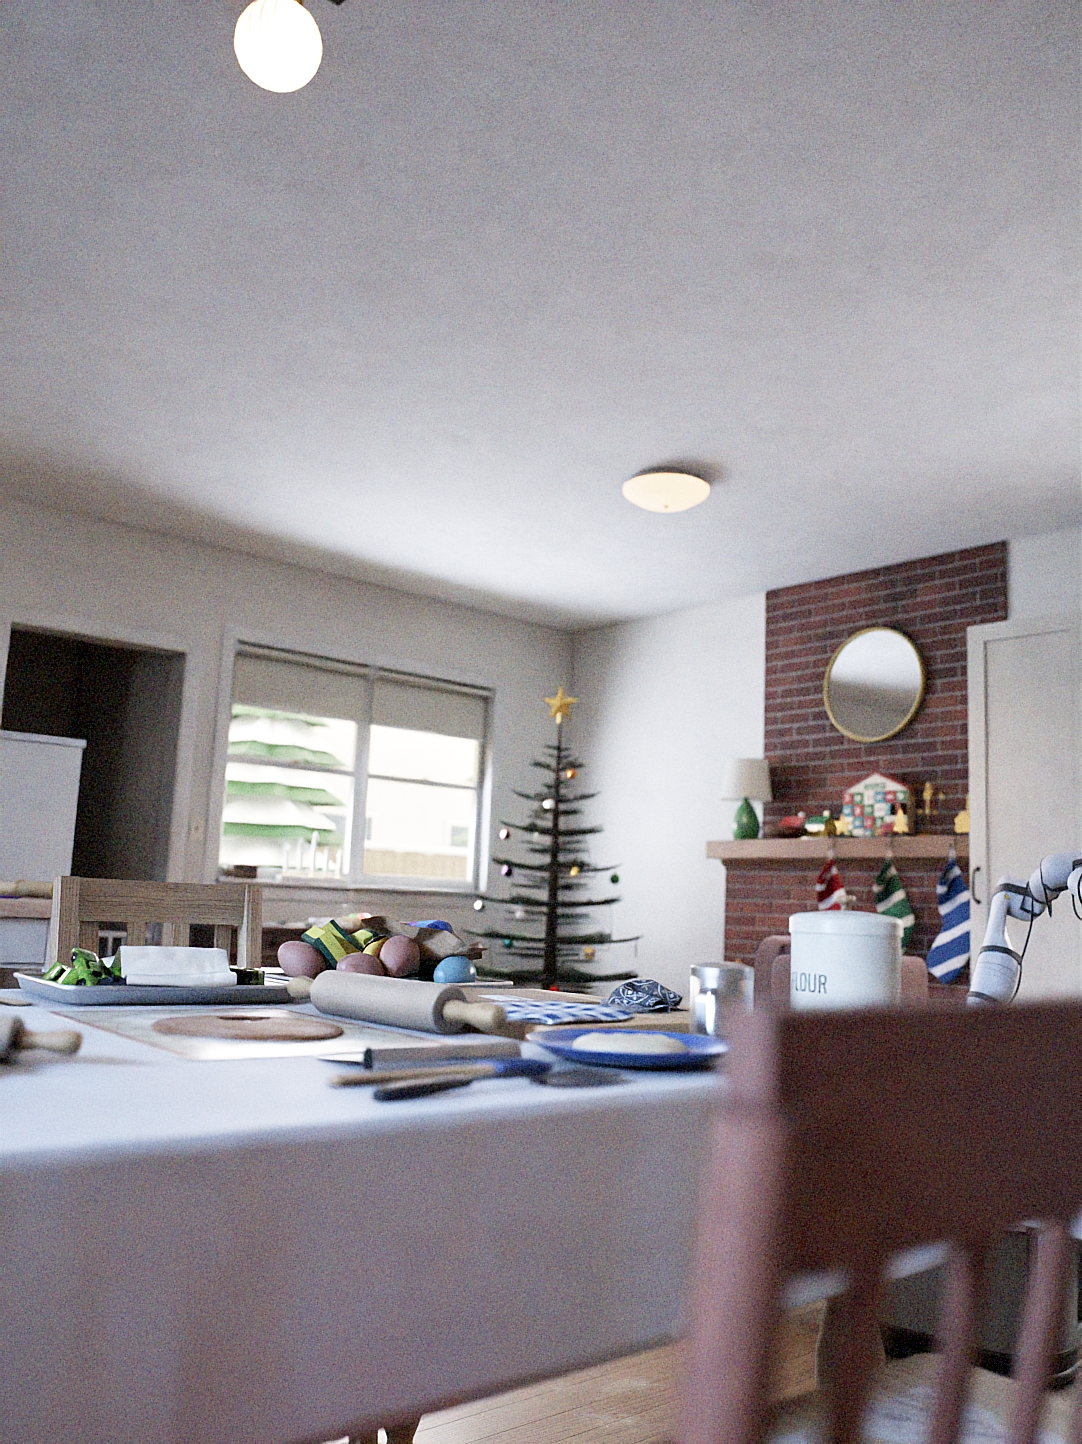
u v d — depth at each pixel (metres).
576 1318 0.885
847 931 1.287
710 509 5.065
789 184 2.775
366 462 4.685
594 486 4.848
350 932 5.719
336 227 3.037
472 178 2.806
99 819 6.634
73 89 2.532
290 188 2.873
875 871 5.240
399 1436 1.799
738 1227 0.318
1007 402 3.889
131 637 5.554
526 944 6.972
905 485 4.681
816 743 5.915
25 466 4.871
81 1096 0.815
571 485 4.848
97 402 4.198
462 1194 0.829
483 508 5.176
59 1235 0.649
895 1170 0.359
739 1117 0.321
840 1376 0.350
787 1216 0.320
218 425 4.368
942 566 5.509
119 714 6.295
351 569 6.224
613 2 2.230
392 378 3.916
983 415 3.998
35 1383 0.633
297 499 5.156
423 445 4.486
